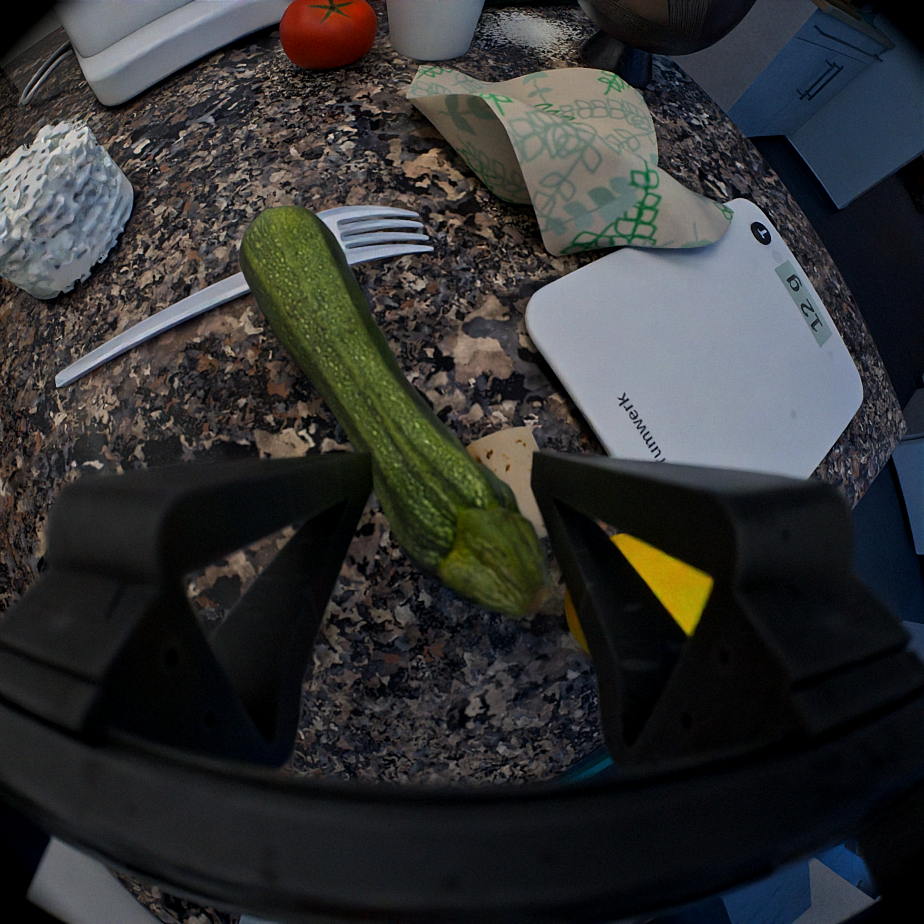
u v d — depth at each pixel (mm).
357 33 176
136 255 182
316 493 77
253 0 168
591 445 206
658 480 52
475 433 199
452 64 222
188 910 117
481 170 195
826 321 223
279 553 82
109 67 146
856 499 234
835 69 833
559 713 192
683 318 202
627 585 77
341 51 184
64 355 171
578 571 81
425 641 187
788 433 206
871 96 898
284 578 77
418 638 187
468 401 200
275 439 186
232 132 196
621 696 62
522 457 169
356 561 186
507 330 206
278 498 62
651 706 61
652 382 195
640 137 189
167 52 165
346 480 93
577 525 90
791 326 215
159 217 185
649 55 216
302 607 72
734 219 218
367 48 194
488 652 190
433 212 207
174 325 180
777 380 208
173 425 179
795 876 282
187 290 185
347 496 94
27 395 165
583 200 175
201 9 158
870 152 1094
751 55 816
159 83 191
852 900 393
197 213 189
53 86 176
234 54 201
